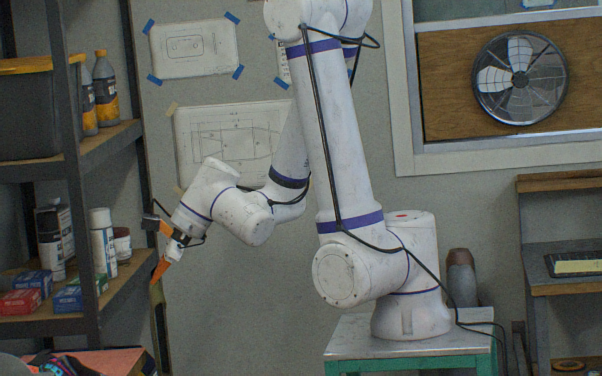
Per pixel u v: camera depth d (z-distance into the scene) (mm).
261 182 4488
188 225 3533
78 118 3958
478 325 3414
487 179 4410
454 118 4419
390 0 4341
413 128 4449
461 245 4455
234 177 3540
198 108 4470
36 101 3688
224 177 3526
